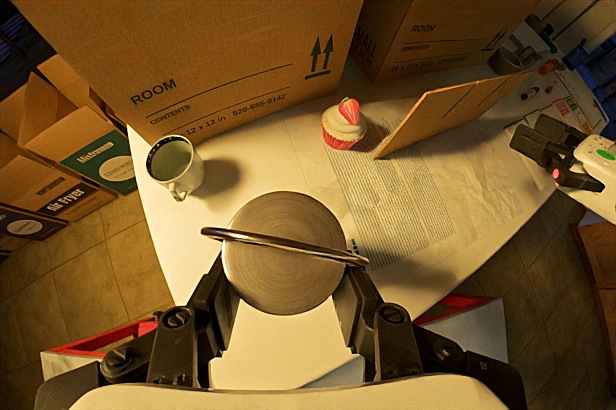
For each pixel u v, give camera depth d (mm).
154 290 902
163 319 59
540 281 1126
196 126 275
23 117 436
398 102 367
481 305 449
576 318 1095
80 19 94
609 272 964
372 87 370
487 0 232
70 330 785
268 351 253
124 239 936
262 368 247
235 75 230
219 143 312
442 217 321
